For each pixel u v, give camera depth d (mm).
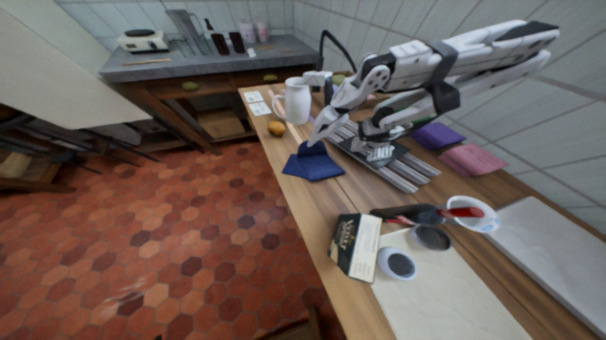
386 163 298
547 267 209
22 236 978
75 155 1033
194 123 1428
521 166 309
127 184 1219
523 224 244
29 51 528
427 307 191
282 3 815
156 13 726
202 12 765
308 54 738
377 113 205
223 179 1262
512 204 266
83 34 682
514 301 196
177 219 1059
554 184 281
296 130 393
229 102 1315
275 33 934
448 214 133
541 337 177
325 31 146
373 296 196
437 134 330
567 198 274
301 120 389
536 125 273
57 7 616
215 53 722
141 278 858
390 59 128
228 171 1312
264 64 724
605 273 206
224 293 825
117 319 758
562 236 234
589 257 217
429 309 189
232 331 740
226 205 1126
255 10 812
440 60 119
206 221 1054
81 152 1096
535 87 258
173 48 755
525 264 211
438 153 351
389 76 138
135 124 1264
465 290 201
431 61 120
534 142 282
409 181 304
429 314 187
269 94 500
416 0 353
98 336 724
